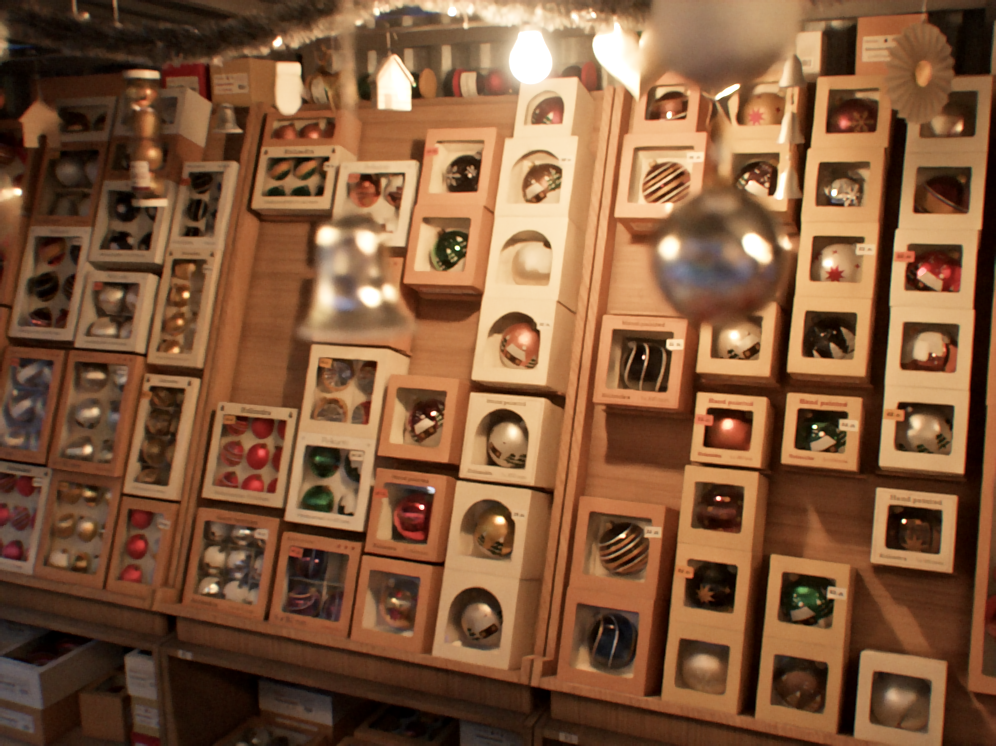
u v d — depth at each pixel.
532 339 2.066
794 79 1.542
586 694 1.871
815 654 1.743
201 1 2.269
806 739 1.719
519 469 2.057
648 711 1.886
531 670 1.928
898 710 1.690
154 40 1.720
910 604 1.806
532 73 1.582
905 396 1.761
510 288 2.081
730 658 1.794
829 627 1.790
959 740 1.741
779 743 1.796
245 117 2.569
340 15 1.582
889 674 1.725
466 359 2.218
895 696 1.696
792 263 1.990
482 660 1.964
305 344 2.381
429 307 2.275
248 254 2.458
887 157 1.892
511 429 2.043
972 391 1.829
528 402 2.022
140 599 2.284
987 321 1.840
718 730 1.837
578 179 2.103
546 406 2.021
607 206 2.092
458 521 2.033
